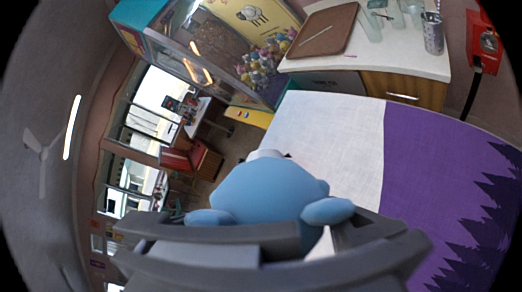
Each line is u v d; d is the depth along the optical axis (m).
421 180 0.256
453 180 0.181
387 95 0.471
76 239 2.019
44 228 0.688
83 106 1.758
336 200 0.065
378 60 0.363
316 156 0.533
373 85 0.480
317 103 0.602
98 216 2.526
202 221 0.064
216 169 2.794
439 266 0.135
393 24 0.320
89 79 1.585
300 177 0.088
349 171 0.427
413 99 0.342
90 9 0.594
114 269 2.697
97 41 1.210
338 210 0.060
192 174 2.570
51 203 1.021
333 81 0.637
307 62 0.620
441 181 0.210
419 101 0.357
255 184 0.082
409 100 0.396
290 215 0.074
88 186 2.271
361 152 0.415
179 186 3.691
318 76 0.668
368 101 0.435
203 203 2.938
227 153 2.854
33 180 0.558
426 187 0.240
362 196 0.372
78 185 2.085
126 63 2.146
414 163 0.283
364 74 0.459
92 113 2.021
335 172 0.461
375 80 0.447
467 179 0.146
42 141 0.728
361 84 0.531
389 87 0.424
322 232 0.078
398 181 0.307
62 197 1.455
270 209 0.075
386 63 0.340
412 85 0.328
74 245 1.832
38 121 0.569
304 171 0.093
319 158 0.521
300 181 0.086
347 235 0.059
